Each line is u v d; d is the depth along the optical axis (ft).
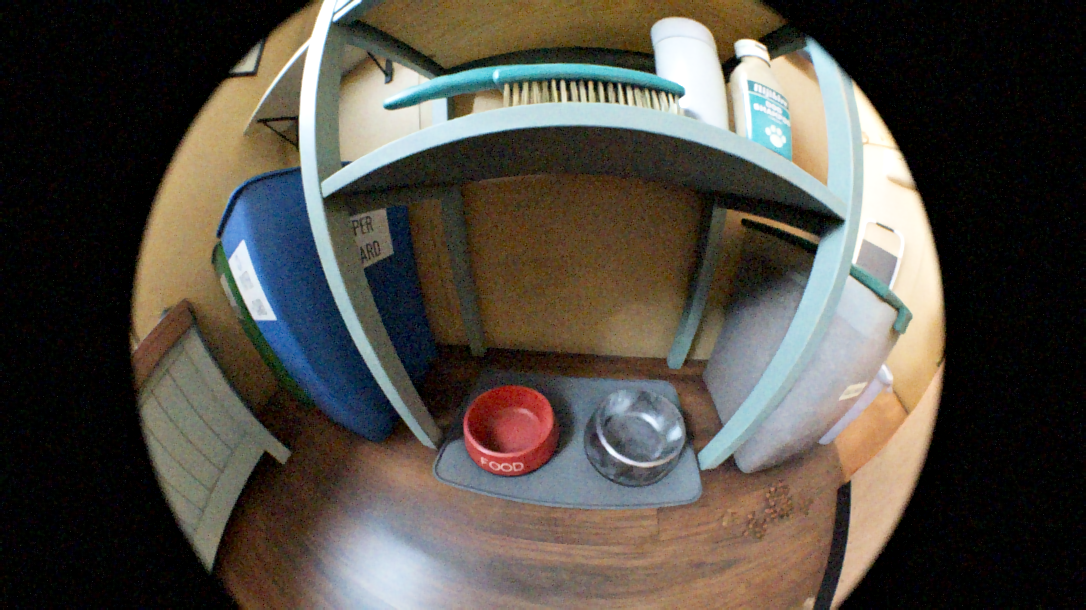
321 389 0.910
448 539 0.807
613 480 1.049
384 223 1.122
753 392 0.727
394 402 1.010
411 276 1.520
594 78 0.309
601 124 0.300
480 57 0.612
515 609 0.509
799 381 0.602
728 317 1.309
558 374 1.843
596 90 0.372
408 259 1.450
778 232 0.678
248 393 1.107
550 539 0.833
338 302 0.670
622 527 0.844
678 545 0.683
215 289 0.640
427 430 1.180
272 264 0.474
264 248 0.417
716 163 0.363
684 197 1.143
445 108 0.882
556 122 0.311
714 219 1.052
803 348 0.452
